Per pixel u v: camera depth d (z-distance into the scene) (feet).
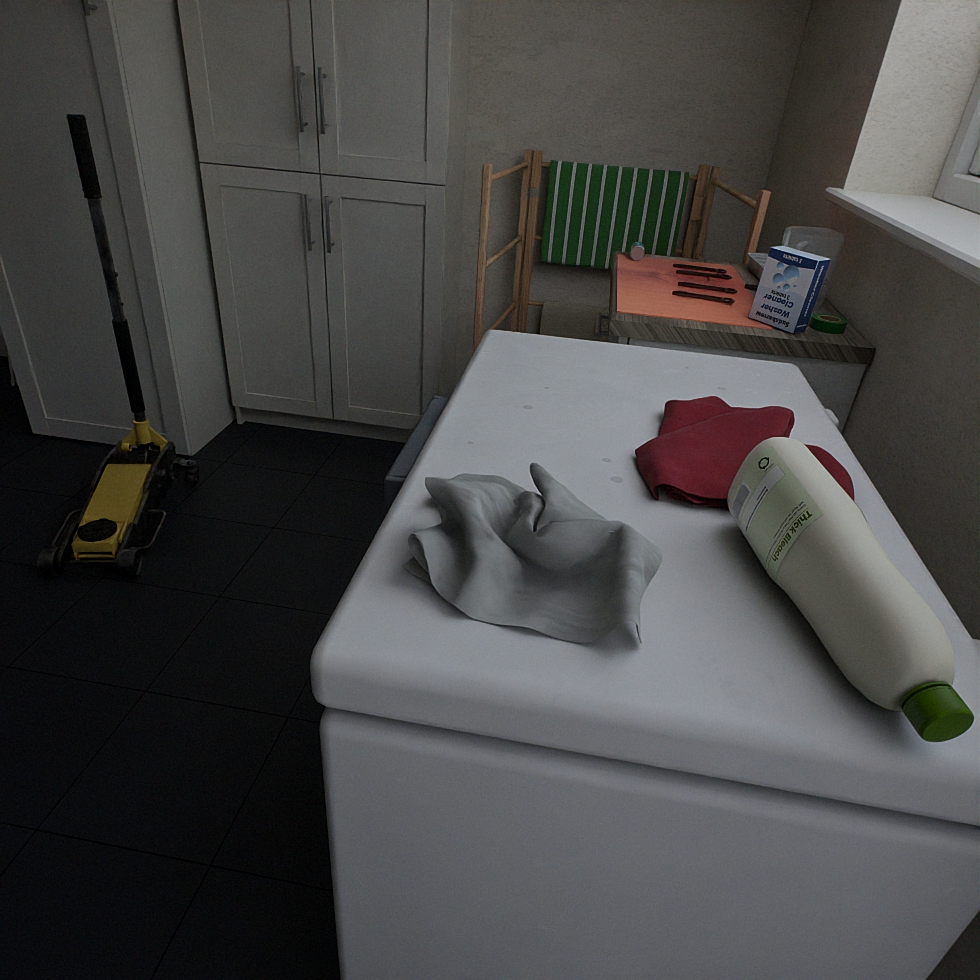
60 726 4.920
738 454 2.605
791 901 1.853
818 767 1.595
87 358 7.852
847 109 5.280
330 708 1.865
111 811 4.398
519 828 1.892
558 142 7.736
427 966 2.347
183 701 5.176
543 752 1.783
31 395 8.202
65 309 7.587
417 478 2.475
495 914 2.121
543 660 1.738
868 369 4.218
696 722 1.616
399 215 7.441
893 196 4.939
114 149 6.612
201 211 7.815
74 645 5.589
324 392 8.628
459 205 8.043
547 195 7.766
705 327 4.293
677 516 2.368
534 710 1.659
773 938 1.948
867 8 5.163
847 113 5.267
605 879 1.942
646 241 7.820
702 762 1.650
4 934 3.762
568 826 1.853
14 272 7.465
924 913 1.787
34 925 3.809
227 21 6.799
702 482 2.461
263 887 4.055
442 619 1.845
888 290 4.096
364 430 9.003
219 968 3.684
